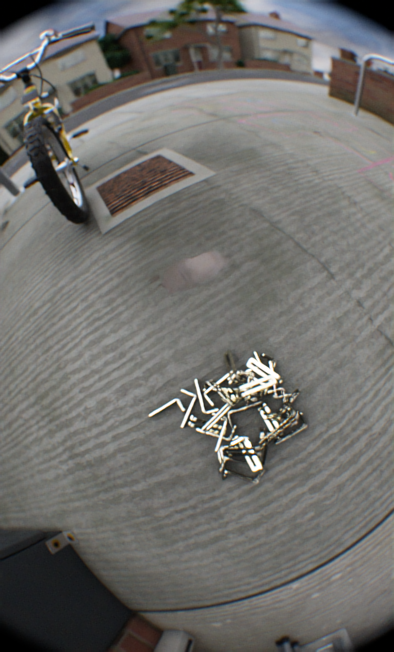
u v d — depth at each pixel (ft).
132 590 0.642
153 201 1.681
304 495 0.802
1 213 3.185
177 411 1.088
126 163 2.166
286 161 1.648
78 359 1.302
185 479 0.956
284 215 1.384
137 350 1.242
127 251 1.524
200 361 1.154
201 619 0.453
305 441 0.910
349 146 1.719
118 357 1.251
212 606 0.528
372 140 1.818
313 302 1.137
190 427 1.049
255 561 0.682
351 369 0.972
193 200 1.595
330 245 1.237
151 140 2.373
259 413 1.010
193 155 1.919
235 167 1.699
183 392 1.116
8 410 1.297
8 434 1.224
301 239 1.290
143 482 0.981
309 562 0.590
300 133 1.919
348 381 0.956
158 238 1.506
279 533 0.739
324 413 0.935
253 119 2.257
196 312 1.250
